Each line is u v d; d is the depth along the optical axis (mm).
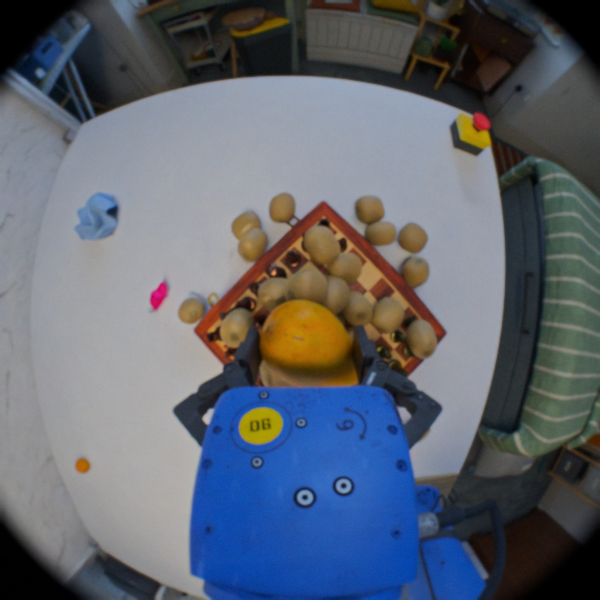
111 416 360
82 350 365
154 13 446
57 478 353
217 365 351
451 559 146
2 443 191
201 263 355
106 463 361
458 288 339
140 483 356
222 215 355
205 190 357
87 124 381
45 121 259
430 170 343
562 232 474
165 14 480
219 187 356
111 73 722
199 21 615
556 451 962
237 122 358
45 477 303
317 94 353
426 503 282
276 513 54
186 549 350
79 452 366
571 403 413
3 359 267
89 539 349
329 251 240
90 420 363
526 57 456
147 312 358
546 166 482
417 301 312
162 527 353
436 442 335
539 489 955
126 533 359
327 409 98
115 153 370
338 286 254
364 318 269
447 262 340
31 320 378
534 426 488
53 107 249
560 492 773
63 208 376
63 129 337
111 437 360
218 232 355
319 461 73
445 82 1007
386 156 346
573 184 415
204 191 357
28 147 245
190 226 357
